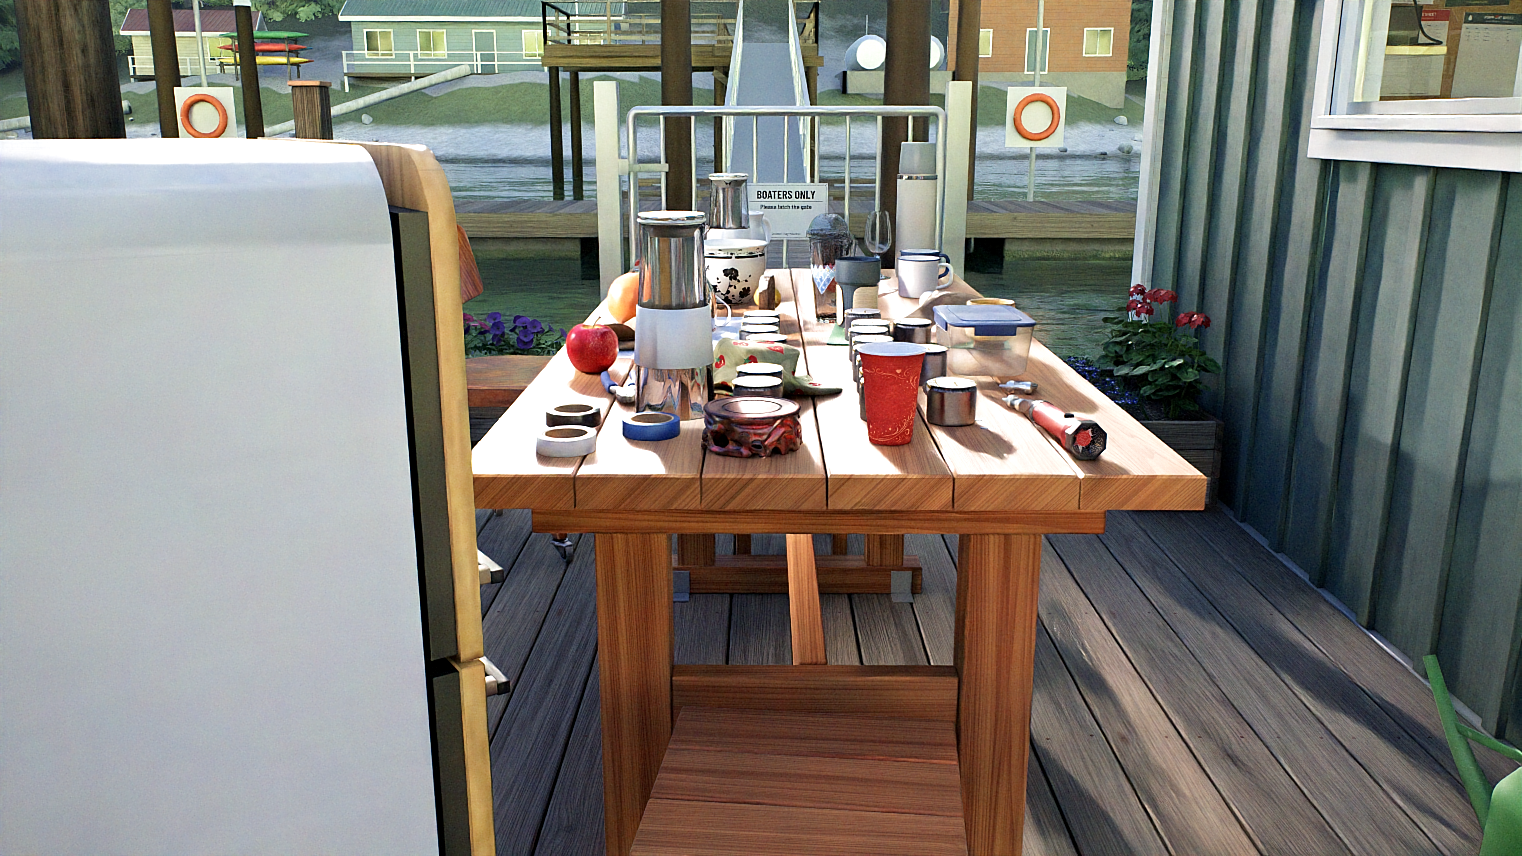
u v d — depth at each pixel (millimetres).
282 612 806
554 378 1742
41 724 737
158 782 784
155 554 753
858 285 2104
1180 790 2084
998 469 1289
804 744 1340
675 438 1414
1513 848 1748
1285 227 3201
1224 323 3574
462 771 914
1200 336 3822
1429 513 2507
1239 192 3472
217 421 757
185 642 775
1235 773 2137
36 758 740
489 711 2364
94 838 769
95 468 724
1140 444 1388
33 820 746
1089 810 2024
